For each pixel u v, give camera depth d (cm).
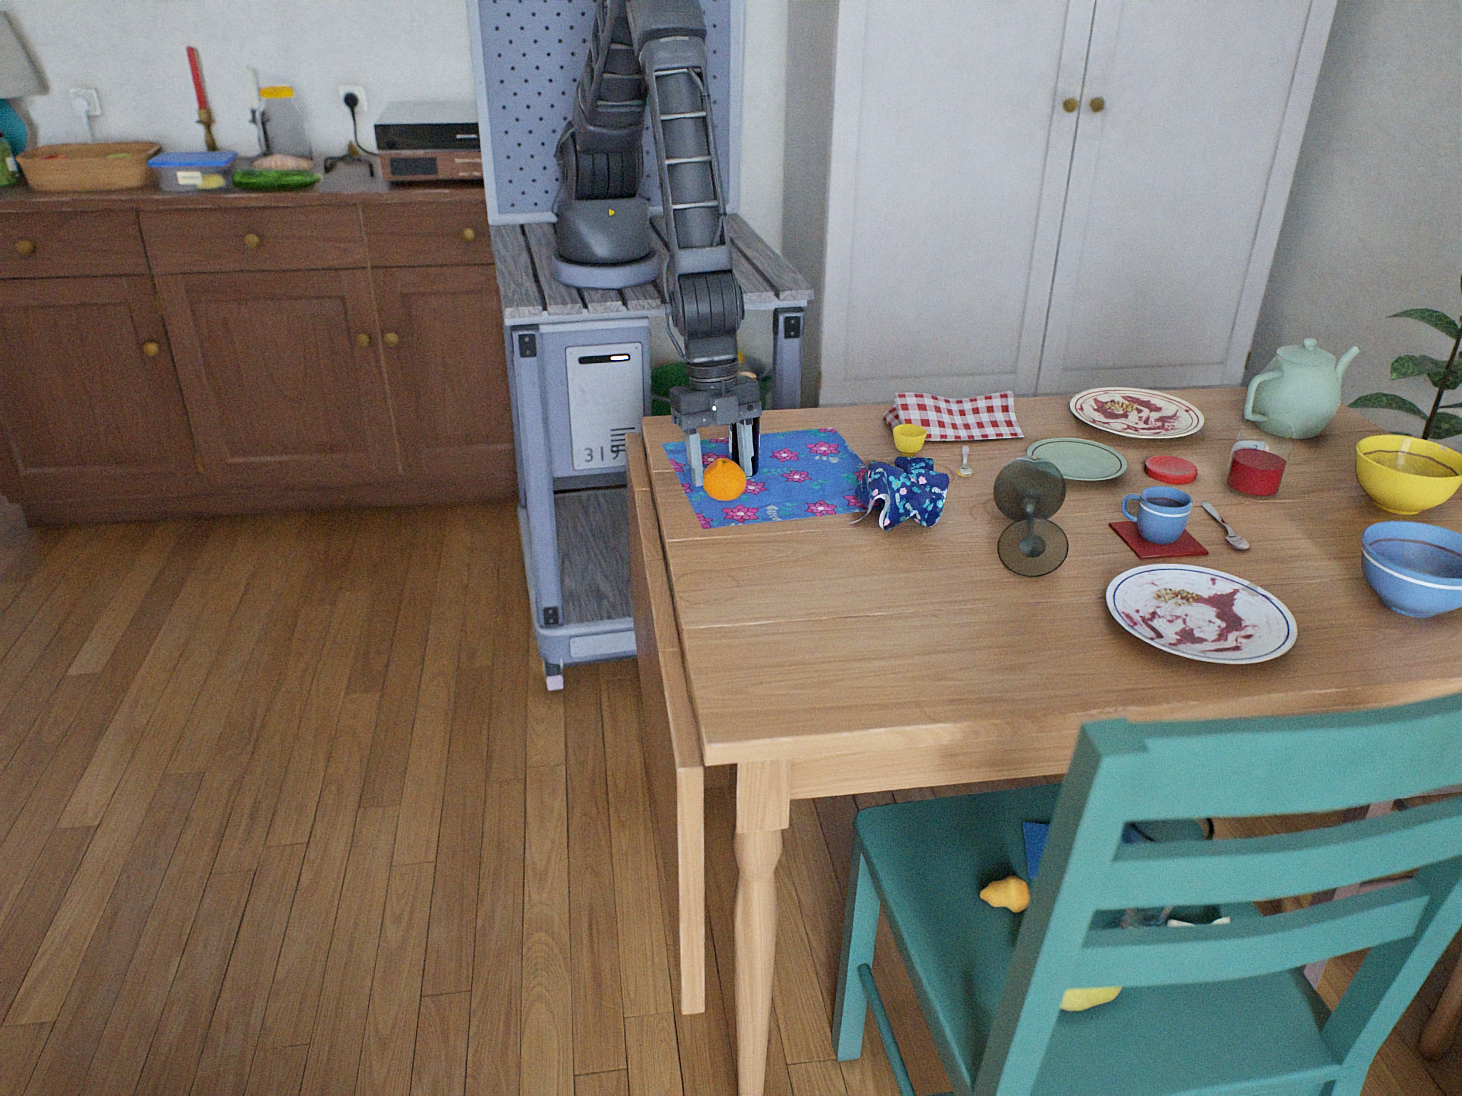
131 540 289.9
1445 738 80.7
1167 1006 115.6
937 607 127.2
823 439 167.2
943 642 121.2
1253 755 78.1
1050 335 292.7
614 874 191.1
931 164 266.8
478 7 222.1
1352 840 86.7
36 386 273.7
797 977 173.0
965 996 116.5
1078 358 298.1
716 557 136.6
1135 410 176.1
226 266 266.3
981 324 289.2
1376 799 82.1
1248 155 277.3
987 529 143.5
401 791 208.6
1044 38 256.4
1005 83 260.1
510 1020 165.8
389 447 294.8
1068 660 118.4
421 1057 160.4
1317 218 285.1
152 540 290.0
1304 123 274.6
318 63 289.4
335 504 304.8
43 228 256.3
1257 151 277.1
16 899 185.2
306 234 265.4
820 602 127.9
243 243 264.3
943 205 272.2
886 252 275.9
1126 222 281.3
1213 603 126.9
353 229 266.4
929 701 112.1
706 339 141.0
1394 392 262.2
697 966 120.9
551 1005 168.2
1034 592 130.2
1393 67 255.9
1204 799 79.9
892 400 295.3
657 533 147.3
